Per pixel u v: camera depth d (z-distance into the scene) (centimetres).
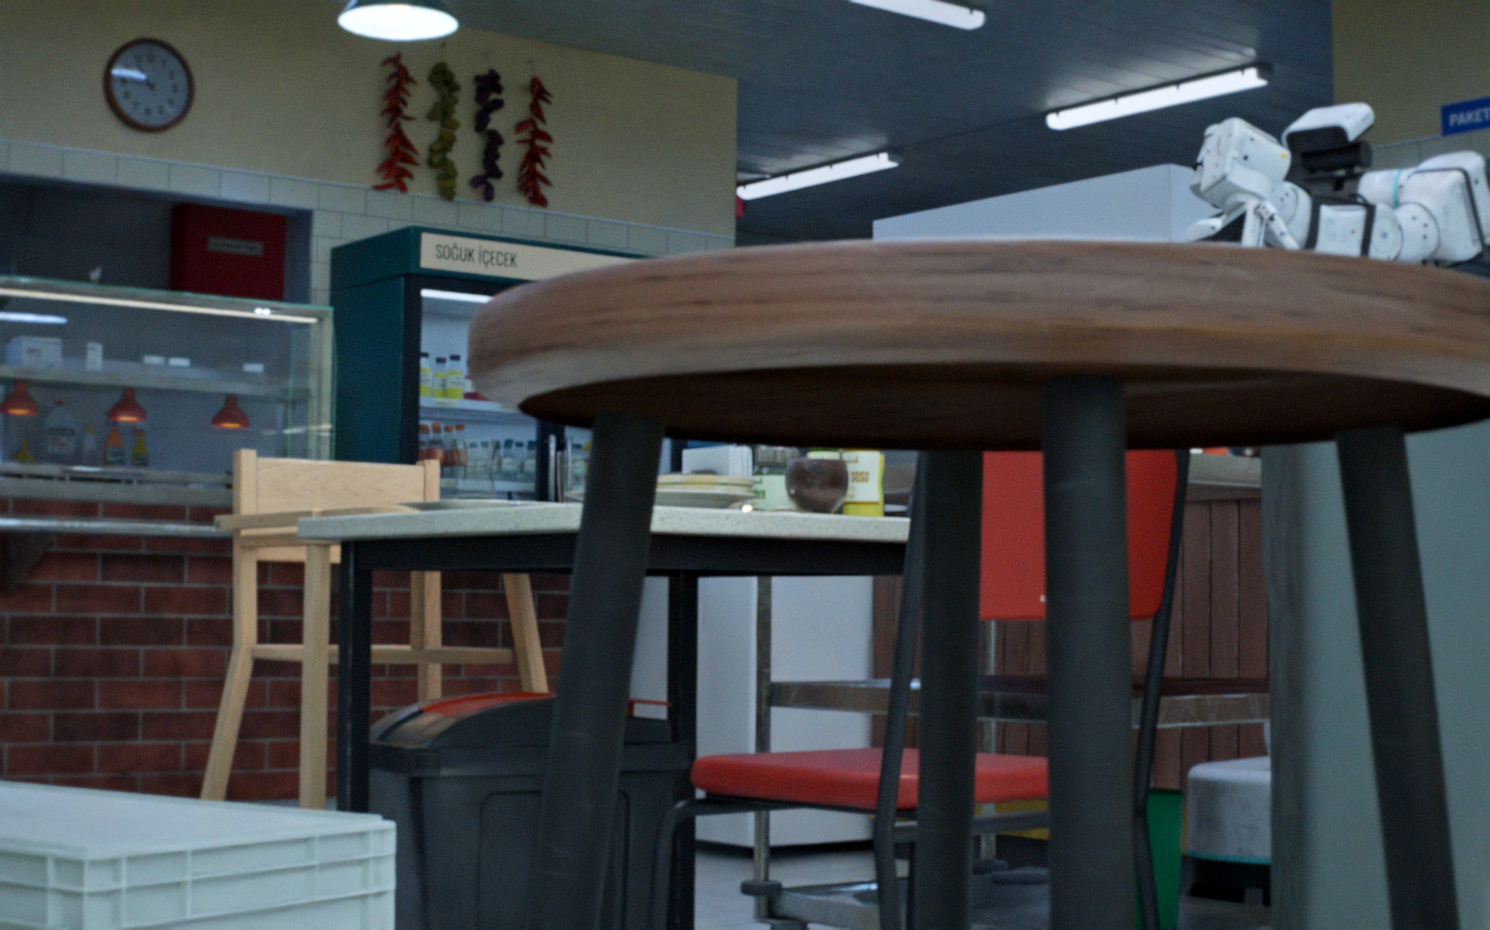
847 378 83.0
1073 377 54.9
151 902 178.4
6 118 733.0
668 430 79.0
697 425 80.4
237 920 187.2
